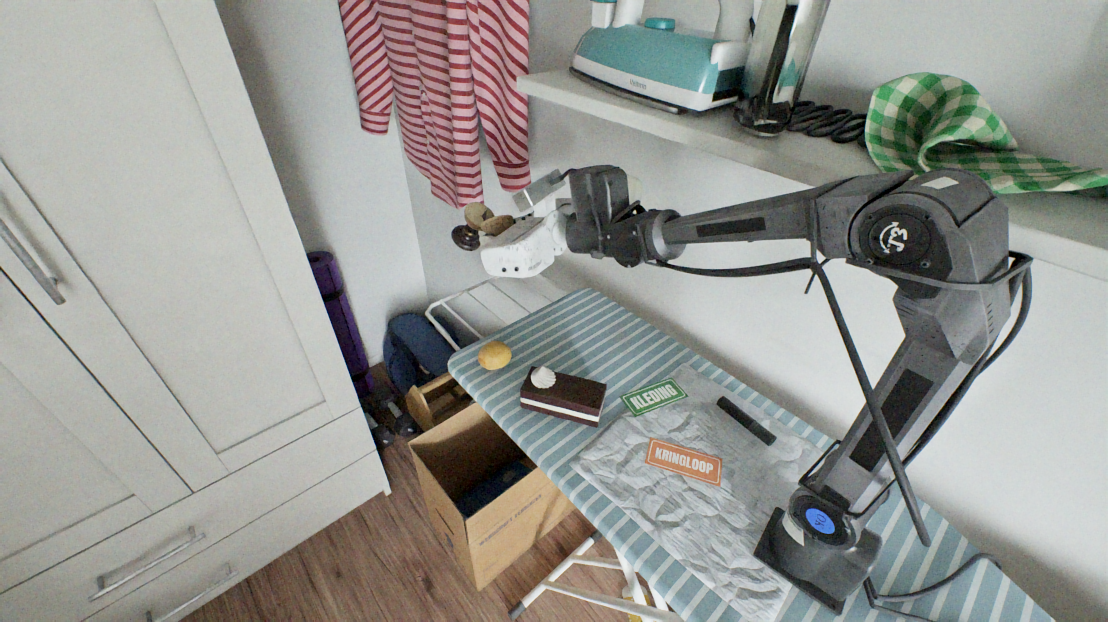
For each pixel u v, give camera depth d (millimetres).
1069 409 509
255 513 1136
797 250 670
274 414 1047
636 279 949
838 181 371
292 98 1292
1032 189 341
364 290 1741
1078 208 351
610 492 585
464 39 775
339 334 1588
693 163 742
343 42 1309
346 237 1593
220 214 789
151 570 1019
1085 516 537
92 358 759
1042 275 482
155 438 888
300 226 1473
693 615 481
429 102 956
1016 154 402
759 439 656
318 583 1272
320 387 1086
